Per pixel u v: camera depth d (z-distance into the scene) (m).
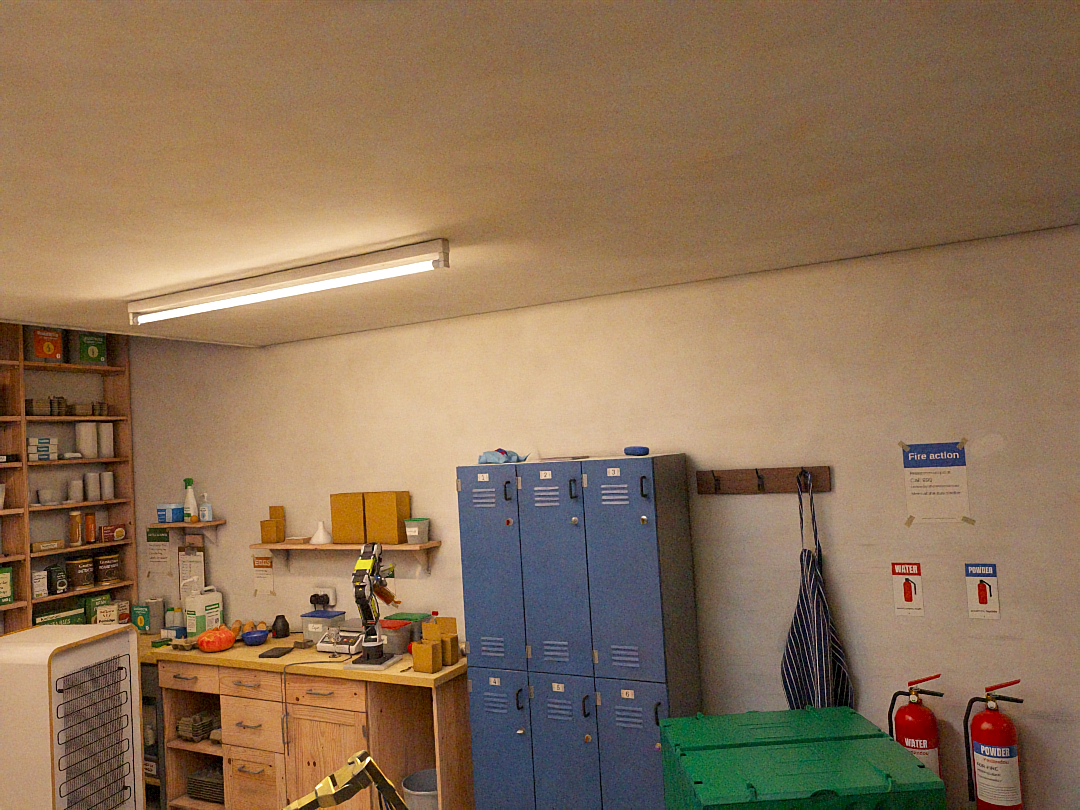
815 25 1.349
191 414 4.995
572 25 1.302
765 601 3.381
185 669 4.190
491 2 1.221
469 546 3.535
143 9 1.184
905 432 3.142
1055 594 2.910
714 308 3.493
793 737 2.736
